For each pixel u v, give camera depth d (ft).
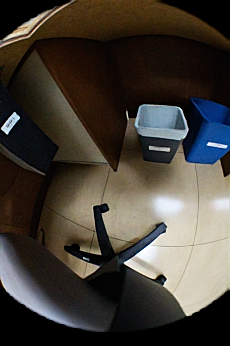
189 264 0.725
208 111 1.073
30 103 0.747
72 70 0.602
